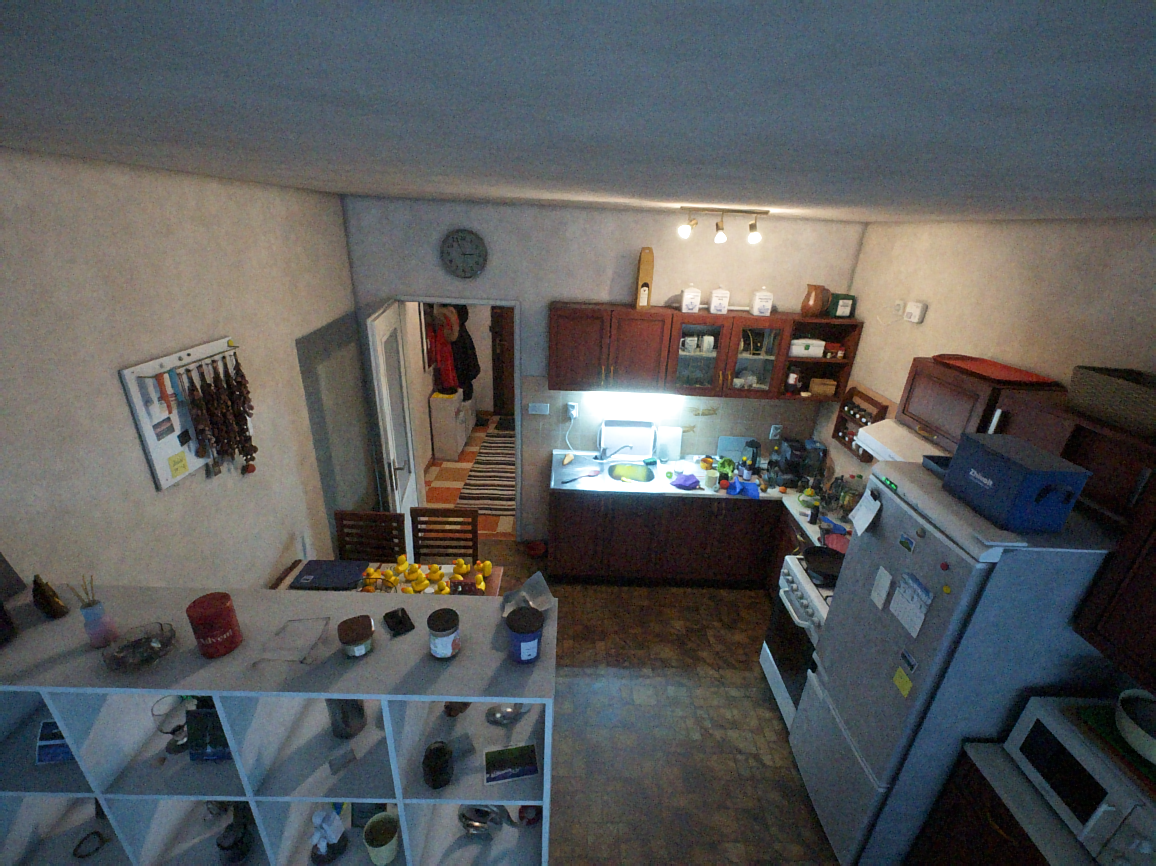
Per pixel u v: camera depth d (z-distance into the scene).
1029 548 1.474
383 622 1.319
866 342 3.304
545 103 0.552
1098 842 1.434
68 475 1.545
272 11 0.337
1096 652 1.642
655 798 2.428
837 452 3.595
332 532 3.317
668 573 3.801
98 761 1.237
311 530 3.041
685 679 3.084
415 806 1.390
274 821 1.359
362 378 3.701
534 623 1.192
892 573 1.857
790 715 2.691
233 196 2.238
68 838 1.478
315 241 2.958
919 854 2.006
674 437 3.936
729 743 2.709
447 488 5.138
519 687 1.154
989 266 2.347
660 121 0.613
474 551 3.074
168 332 1.907
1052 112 0.483
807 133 0.638
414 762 1.357
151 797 1.256
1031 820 1.545
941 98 0.457
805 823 2.357
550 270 3.458
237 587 2.369
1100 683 1.699
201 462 2.079
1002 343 2.260
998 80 0.400
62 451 1.524
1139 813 1.337
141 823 1.373
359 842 1.505
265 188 2.465
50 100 0.679
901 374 2.942
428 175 1.534
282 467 2.705
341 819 1.560
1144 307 1.703
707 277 3.488
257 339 2.448
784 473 3.798
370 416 3.870
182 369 1.958
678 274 3.478
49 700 1.116
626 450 3.979
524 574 3.935
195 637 1.169
